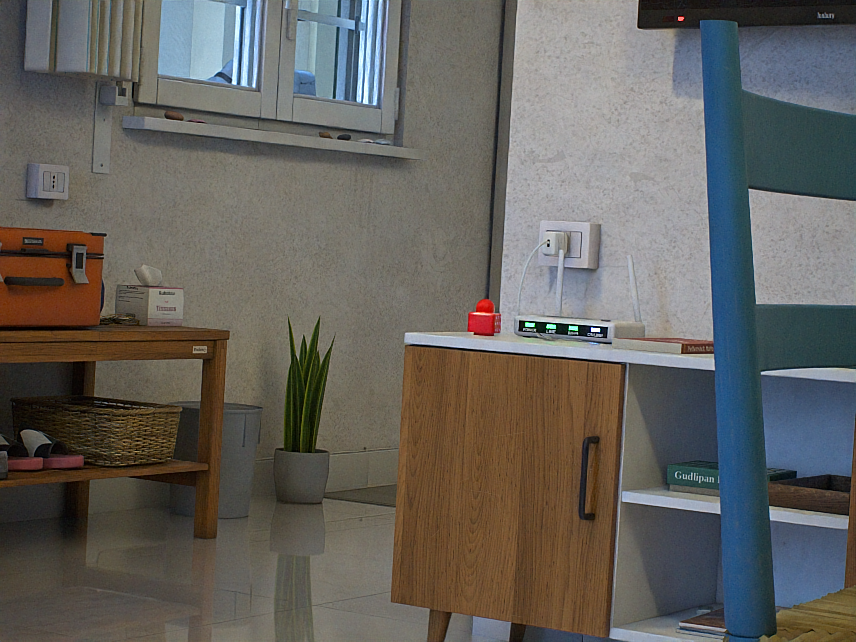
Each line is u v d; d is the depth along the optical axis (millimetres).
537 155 3953
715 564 3719
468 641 3944
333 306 6184
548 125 3941
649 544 3511
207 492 5048
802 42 3672
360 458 6327
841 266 3632
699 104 3776
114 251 5403
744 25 3604
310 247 6076
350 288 6247
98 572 4480
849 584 3190
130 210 5442
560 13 3928
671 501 3375
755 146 1624
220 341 5045
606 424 3412
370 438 6380
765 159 1648
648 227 3830
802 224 3671
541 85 3949
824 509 3279
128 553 4762
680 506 3366
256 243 5873
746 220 1508
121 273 5430
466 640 3952
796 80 3677
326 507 5767
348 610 4199
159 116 5555
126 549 4819
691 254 3784
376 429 6403
